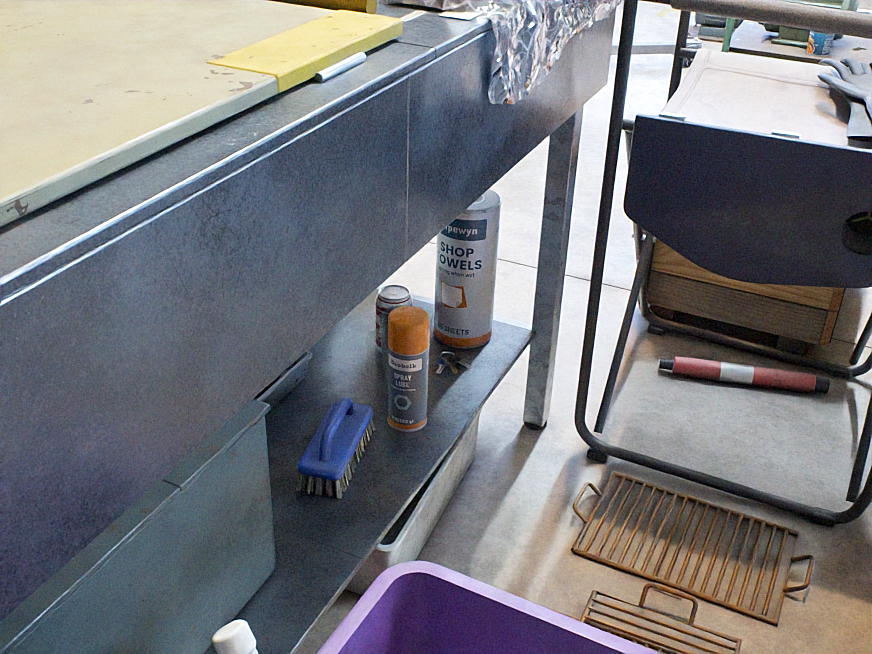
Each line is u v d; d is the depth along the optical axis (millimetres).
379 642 1025
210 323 733
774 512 1756
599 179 3099
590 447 1870
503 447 1897
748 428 1973
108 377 641
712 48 4520
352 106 851
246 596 1221
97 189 648
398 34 989
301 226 821
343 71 894
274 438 1529
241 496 1146
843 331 2318
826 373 2158
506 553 1648
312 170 814
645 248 1889
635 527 1697
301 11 1008
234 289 752
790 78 1840
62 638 905
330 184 848
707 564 1639
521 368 2141
